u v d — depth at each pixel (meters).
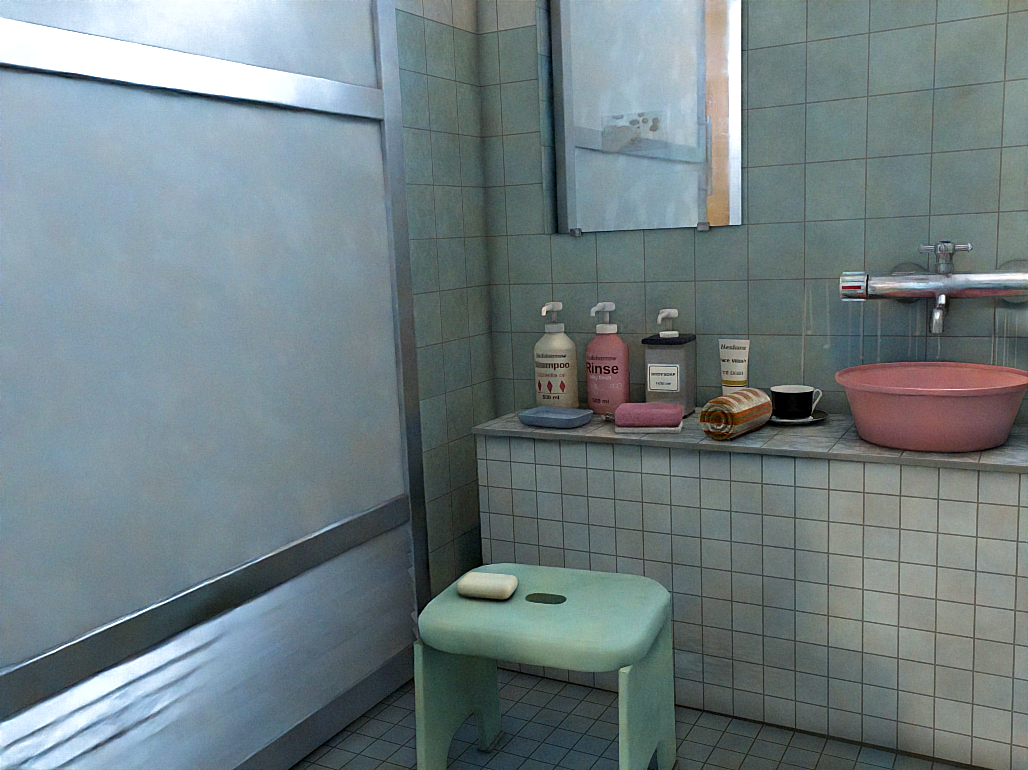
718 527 1.598
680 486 1.619
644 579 1.442
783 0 1.703
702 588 1.630
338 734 1.641
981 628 1.425
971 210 1.613
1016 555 1.386
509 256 2.050
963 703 1.455
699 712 1.661
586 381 1.881
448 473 1.968
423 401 1.878
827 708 1.558
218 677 1.403
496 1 1.970
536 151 1.980
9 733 1.116
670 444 1.604
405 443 1.770
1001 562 1.397
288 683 1.526
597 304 1.848
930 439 1.440
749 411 1.591
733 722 1.623
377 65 1.666
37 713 1.149
